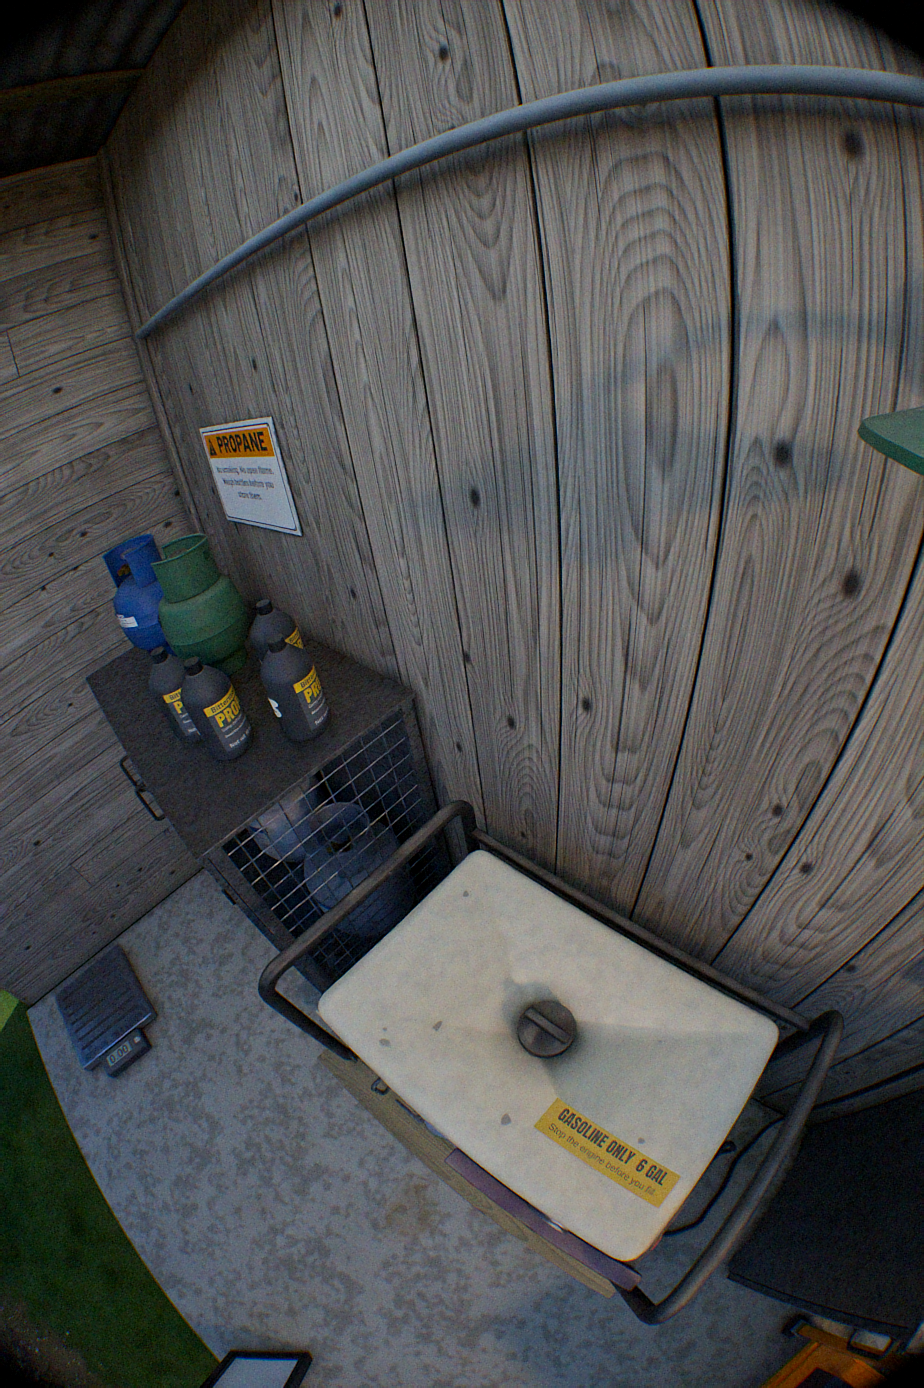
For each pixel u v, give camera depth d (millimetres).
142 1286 654
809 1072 455
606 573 562
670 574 504
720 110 183
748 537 418
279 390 764
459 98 283
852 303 233
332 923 742
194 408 1014
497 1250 816
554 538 583
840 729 442
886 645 379
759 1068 508
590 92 205
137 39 287
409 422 625
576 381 444
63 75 283
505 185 338
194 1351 514
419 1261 804
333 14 230
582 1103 524
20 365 814
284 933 983
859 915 525
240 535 1206
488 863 839
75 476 1065
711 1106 483
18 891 1273
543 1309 666
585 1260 413
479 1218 892
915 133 100
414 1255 819
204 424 1022
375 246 473
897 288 200
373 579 897
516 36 203
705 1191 840
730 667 509
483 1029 624
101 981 1435
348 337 597
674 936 861
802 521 371
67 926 1453
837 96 111
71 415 983
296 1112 1152
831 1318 248
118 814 1521
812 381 295
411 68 271
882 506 309
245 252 552
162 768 924
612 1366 496
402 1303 707
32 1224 713
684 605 512
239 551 1268
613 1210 405
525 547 622
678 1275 672
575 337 414
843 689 420
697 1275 293
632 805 753
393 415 636
